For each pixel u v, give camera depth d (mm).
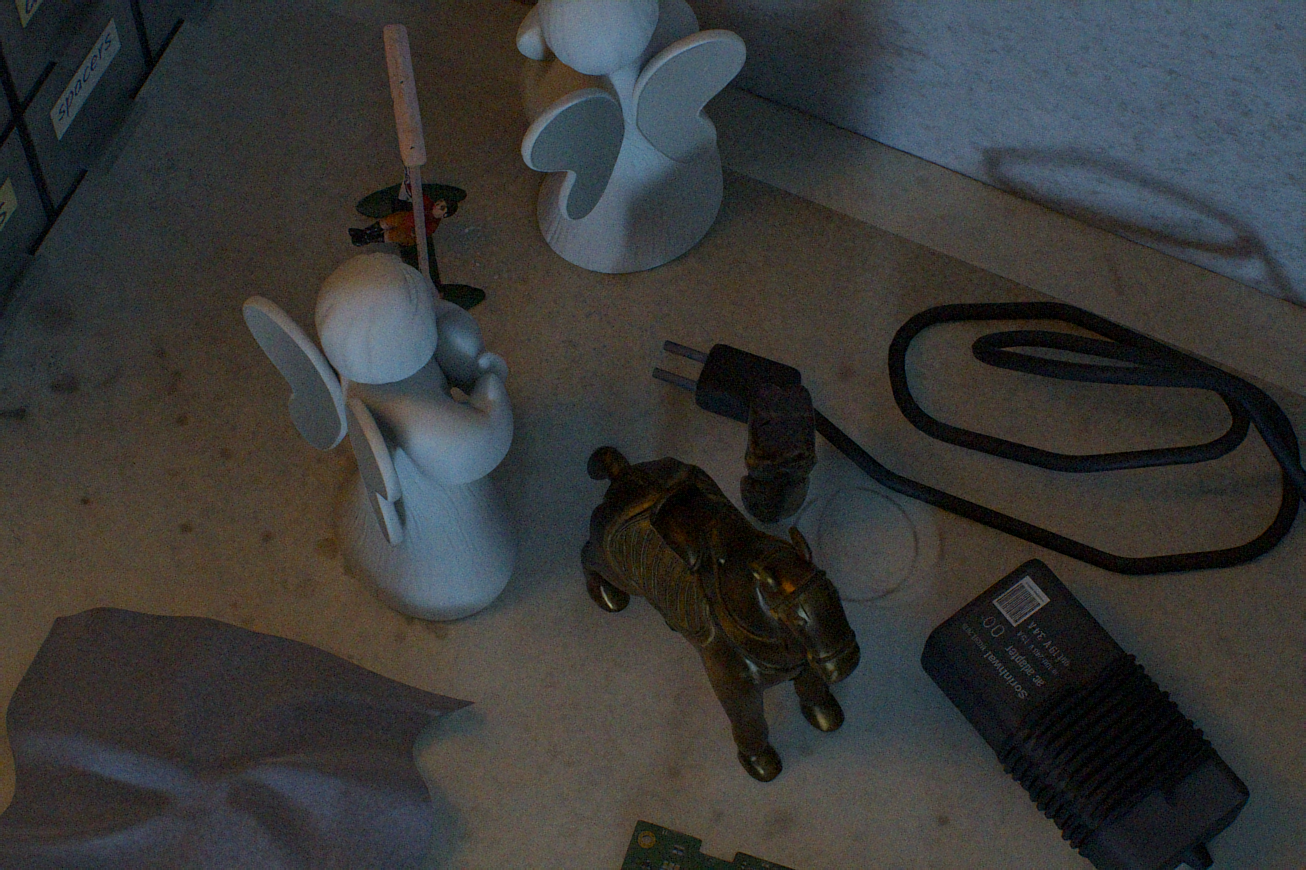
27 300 1017
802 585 839
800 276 1031
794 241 1038
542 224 1031
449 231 1035
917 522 987
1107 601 976
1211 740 954
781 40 1029
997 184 1050
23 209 1031
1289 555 986
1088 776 910
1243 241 1013
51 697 928
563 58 916
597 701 954
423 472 896
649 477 903
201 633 934
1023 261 1037
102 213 1035
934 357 1017
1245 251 1017
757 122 1061
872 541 984
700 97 949
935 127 1035
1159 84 954
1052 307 1021
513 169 1048
